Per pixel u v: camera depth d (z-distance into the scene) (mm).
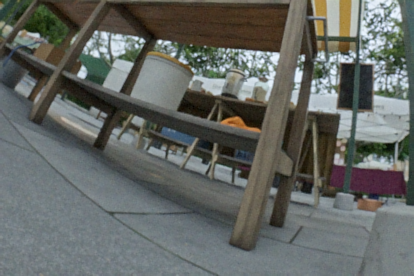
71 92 1008
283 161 661
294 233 622
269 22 1058
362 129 6700
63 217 239
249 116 2681
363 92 2660
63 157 571
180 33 1401
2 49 1357
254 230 407
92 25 1131
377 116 6255
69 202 301
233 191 1576
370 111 2477
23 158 370
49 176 365
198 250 322
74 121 2020
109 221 306
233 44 1312
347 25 3134
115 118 1227
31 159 395
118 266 185
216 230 482
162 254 261
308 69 1080
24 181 275
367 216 1407
